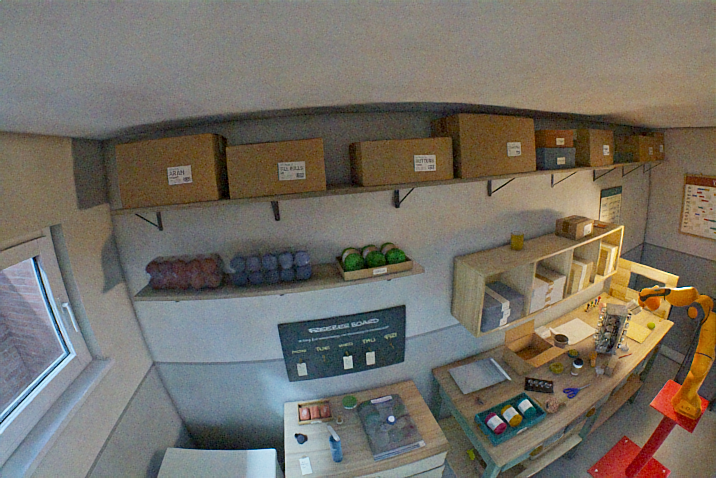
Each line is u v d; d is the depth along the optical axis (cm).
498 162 111.9
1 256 47.1
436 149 106.4
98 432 60.2
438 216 138.1
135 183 87.9
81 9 19.8
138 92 54.2
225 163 110.3
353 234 131.1
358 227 131.2
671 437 66.1
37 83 31.7
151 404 103.0
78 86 40.1
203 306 122.1
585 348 126.4
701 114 75.4
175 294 98.2
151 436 91.1
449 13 34.3
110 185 108.0
